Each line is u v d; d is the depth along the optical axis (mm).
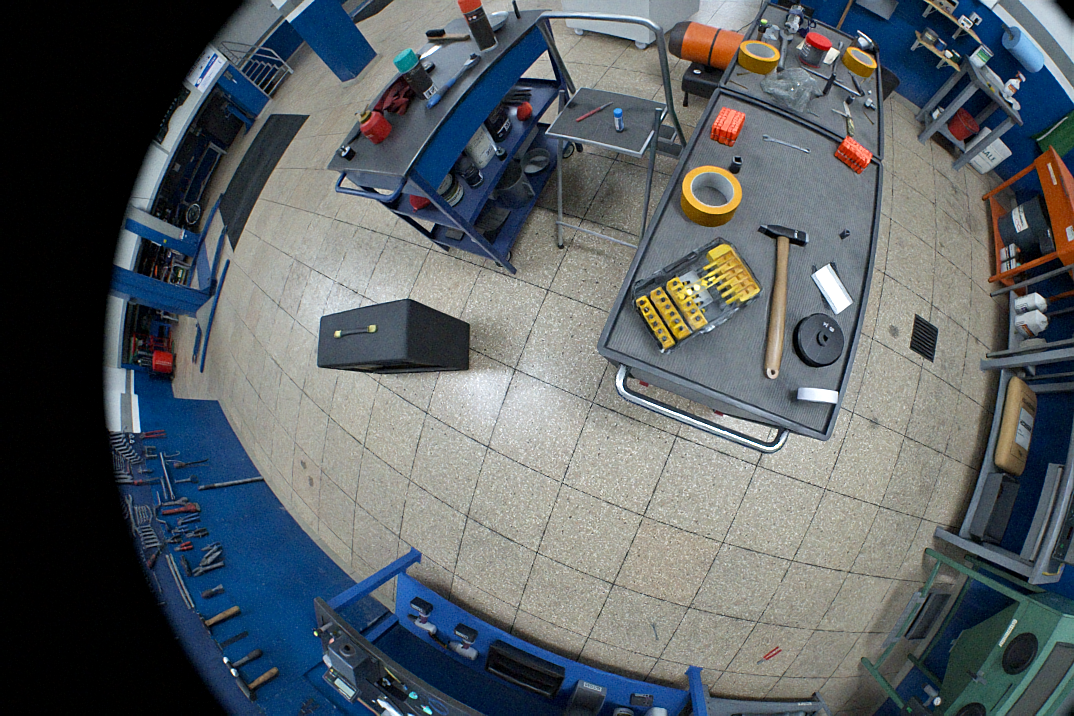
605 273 1564
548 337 1541
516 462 1495
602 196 1598
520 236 1583
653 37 1554
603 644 1413
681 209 612
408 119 668
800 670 1378
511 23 703
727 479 1486
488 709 1025
